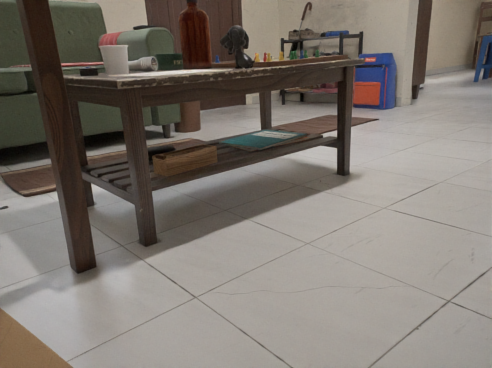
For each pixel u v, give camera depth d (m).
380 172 1.567
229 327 0.731
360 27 3.255
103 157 2.002
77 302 0.835
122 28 2.958
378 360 0.643
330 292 0.819
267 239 1.057
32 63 0.833
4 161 2.055
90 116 2.111
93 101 1.119
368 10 3.178
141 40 2.229
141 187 1.013
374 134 2.236
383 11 3.092
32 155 2.157
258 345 0.684
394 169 1.595
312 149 1.983
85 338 0.728
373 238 1.037
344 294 0.810
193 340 0.704
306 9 3.589
